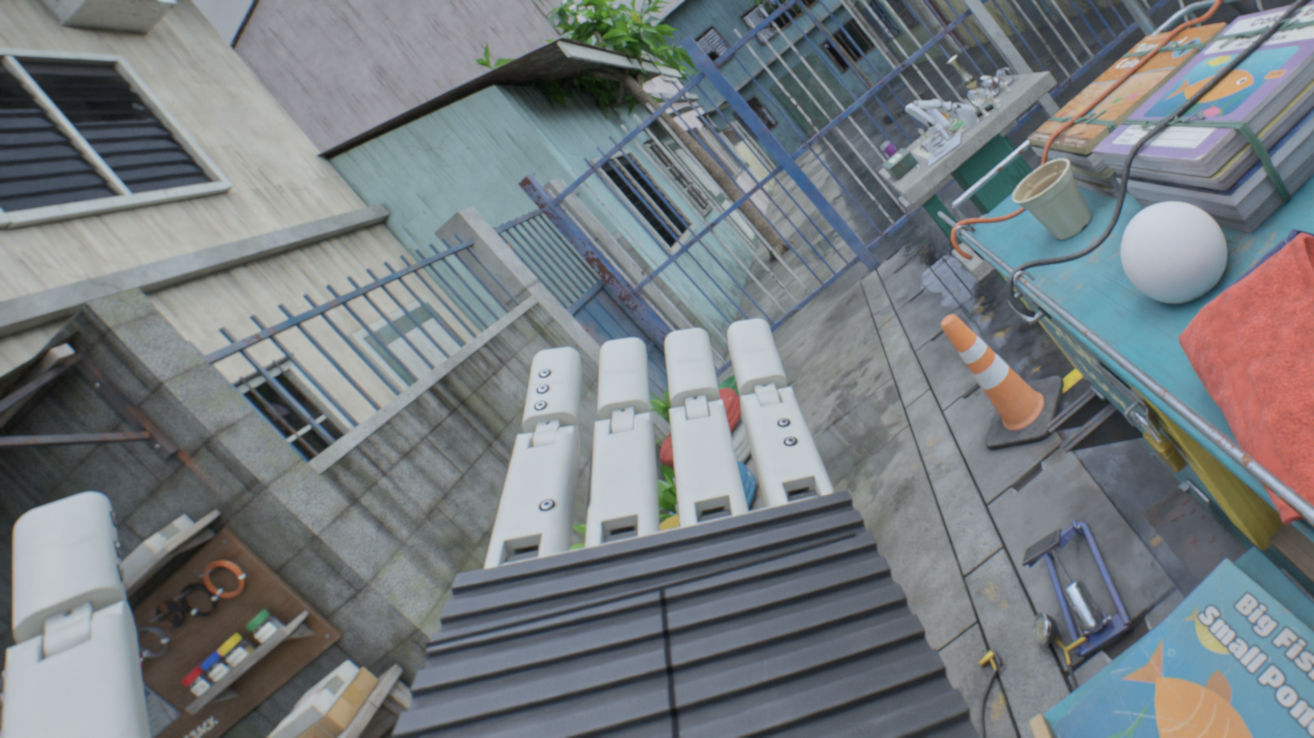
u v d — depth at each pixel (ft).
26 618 0.292
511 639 0.289
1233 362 1.377
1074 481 5.667
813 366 12.776
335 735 5.073
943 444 7.571
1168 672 2.048
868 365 11.007
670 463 10.770
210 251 11.452
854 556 0.345
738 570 0.331
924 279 12.593
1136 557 4.589
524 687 0.258
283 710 5.718
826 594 0.316
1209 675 1.951
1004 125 9.008
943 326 6.696
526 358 10.327
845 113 14.924
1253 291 1.431
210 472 5.366
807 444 0.504
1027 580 5.093
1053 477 5.891
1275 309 1.364
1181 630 2.139
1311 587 2.137
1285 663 1.829
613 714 0.244
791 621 0.293
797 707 0.246
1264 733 1.714
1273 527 2.246
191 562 5.388
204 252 11.322
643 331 15.239
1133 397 2.297
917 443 8.103
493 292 11.117
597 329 13.401
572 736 0.235
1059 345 3.796
